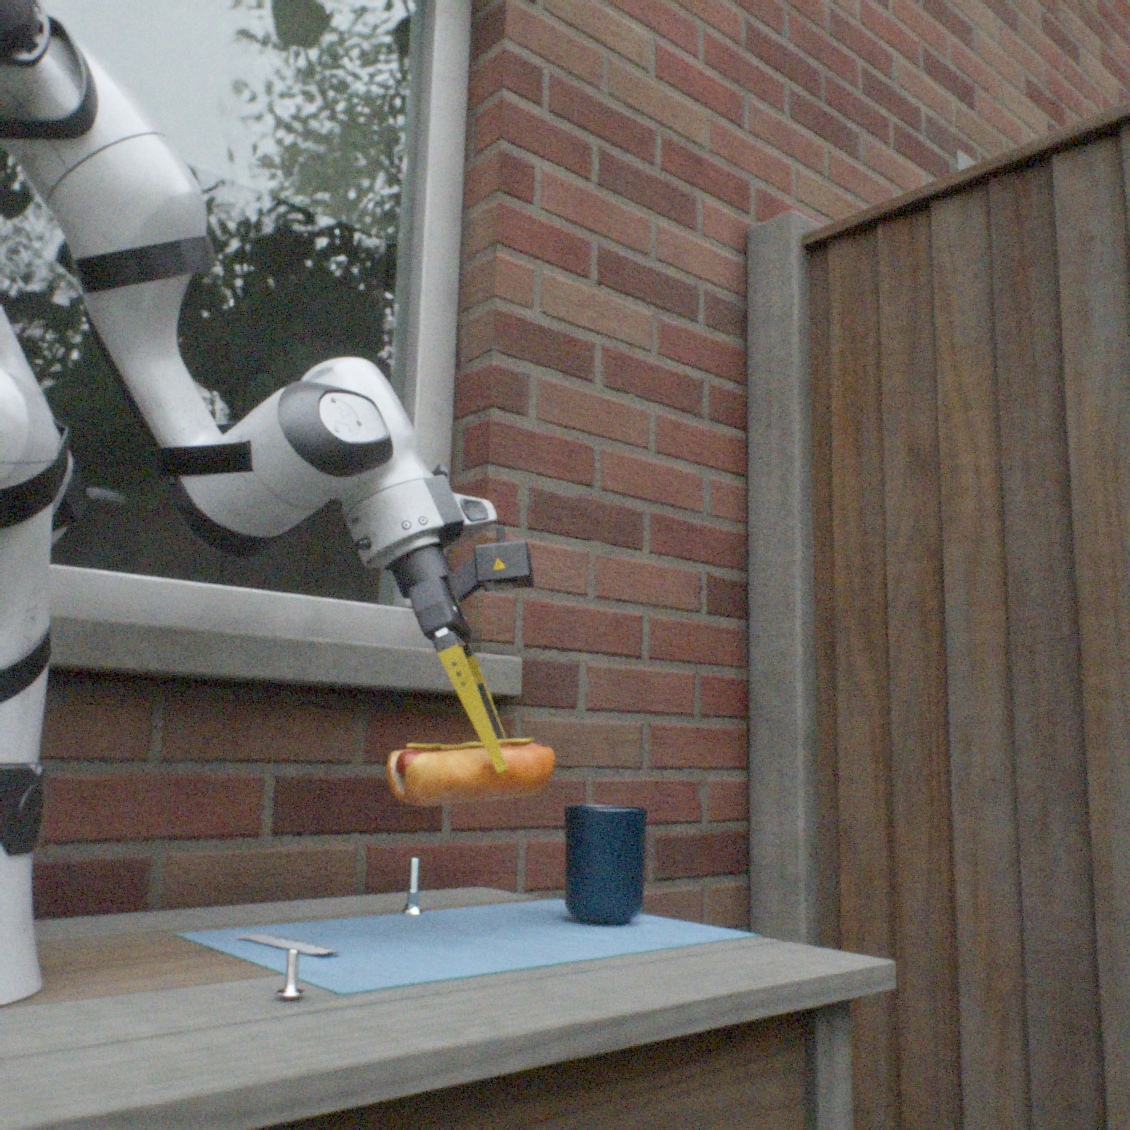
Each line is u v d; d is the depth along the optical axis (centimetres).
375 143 155.0
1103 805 127.6
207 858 108.2
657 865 149.0
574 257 151.9
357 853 119.1
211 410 272.7
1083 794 130.2
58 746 100.3
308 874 115.1
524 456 141.6
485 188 146.6
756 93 185.4
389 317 161.6
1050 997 129.3
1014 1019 132.6
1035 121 260.0
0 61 76.1
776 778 159.2
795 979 78.2
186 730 108.3
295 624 126.1
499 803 132.6
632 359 157.4
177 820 106.7
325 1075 53.6
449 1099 62.7
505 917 103.4
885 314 159.6
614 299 156.3
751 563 168.1
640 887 100.6
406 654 122.1
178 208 84.6
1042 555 137.5
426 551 94.6
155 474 261.4
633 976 77.8
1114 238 136.3
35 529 67.5
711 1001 72.1
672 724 154.1
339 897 115.0
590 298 153.1
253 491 88.0
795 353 167.5
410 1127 60.9
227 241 280.9
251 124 142.2
